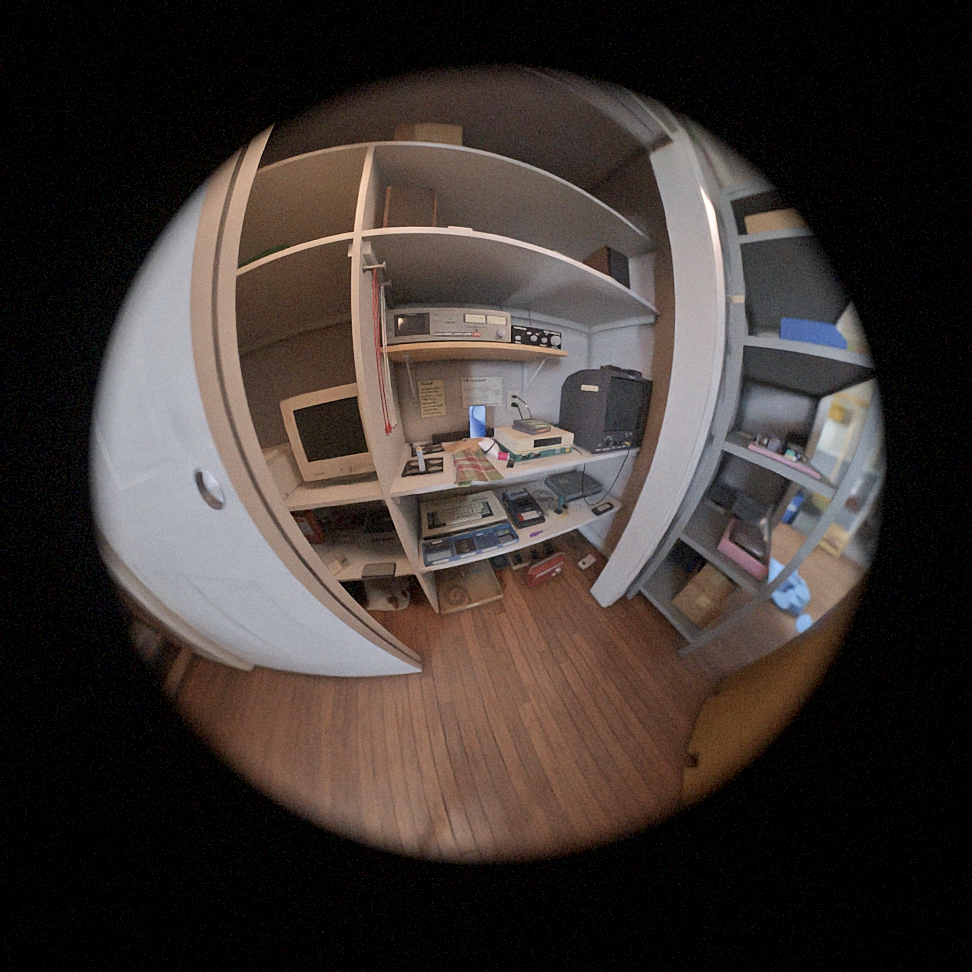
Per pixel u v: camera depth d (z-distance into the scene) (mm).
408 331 454
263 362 463
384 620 710
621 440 694
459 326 496
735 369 260
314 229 239
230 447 106
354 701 327
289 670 313
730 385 290
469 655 598
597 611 730
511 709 381
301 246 152
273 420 581
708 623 348
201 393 62
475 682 487
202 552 96
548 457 666
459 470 528
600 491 1035
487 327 522
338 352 600
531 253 327
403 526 555
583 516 867
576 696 390
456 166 166
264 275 158
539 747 234
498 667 546
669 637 481
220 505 102
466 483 487
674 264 231
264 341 418
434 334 481
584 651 561
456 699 418
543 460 642
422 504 891
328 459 446
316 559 240
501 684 477
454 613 791
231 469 107
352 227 309
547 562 930
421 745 235
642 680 363
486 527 838
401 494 481
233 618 156
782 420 325
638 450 763
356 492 463
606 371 541
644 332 601
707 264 154
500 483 1139
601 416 610
